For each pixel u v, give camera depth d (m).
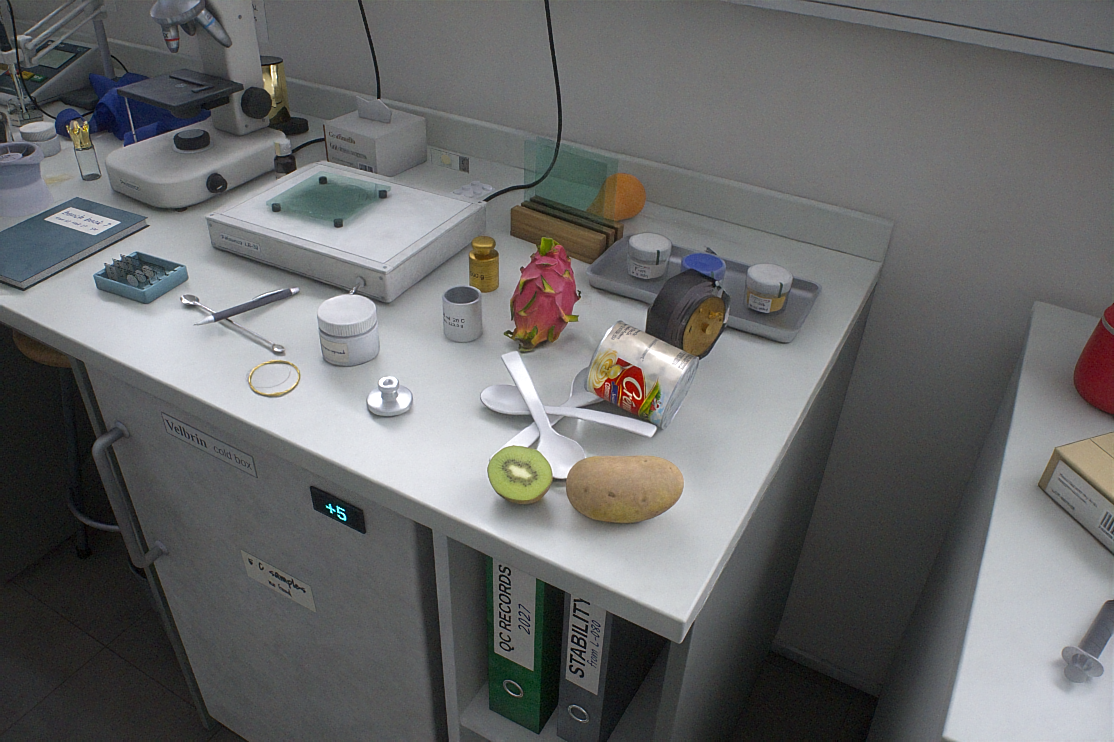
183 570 1.231
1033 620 0.697
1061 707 0.630
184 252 1.162
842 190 1.215
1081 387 0.938
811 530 1.547
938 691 0.786
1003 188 1.105
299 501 0.960
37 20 1.945
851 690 1.668
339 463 0.829
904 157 1.149
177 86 1.271
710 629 0.826
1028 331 1.074
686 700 0.839
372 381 0.937
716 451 0.861
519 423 0.887
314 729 1.283
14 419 1.713
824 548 1.553
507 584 0.890
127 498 1.217
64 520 1.897
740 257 1.199
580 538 0.759
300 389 0.921
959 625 0.810
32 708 1.569
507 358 0.931
